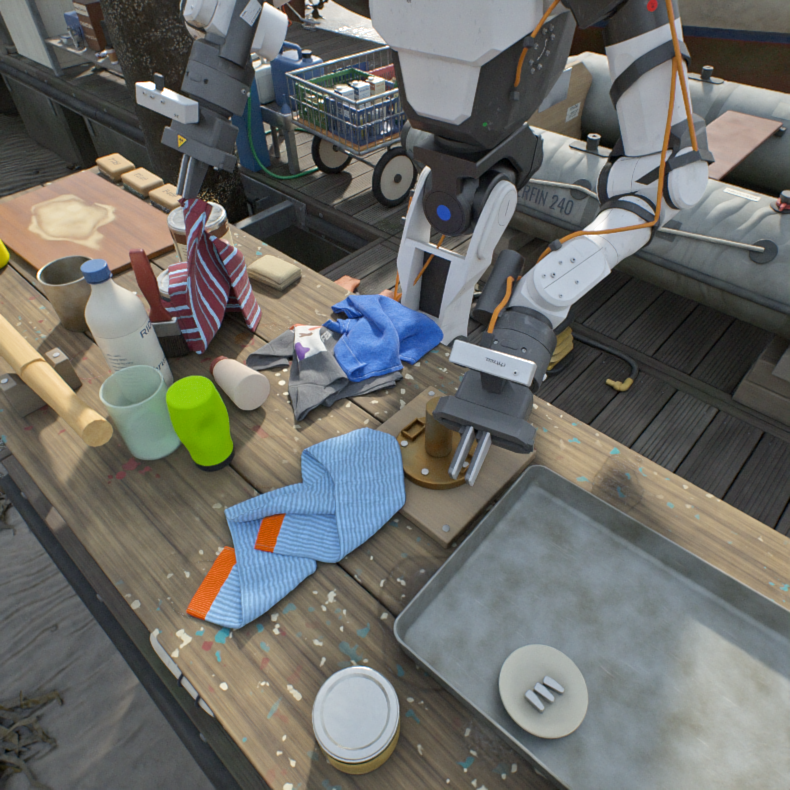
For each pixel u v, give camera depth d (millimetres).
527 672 619
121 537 752
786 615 626
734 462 1810
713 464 1806
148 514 776
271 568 707
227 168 835
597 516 741
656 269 1842
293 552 721
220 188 2944
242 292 1009
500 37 758
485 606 674
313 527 747
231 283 1080
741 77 4563
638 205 767
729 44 4252
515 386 668
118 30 2420
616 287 2478
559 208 1963
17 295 1138
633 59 725
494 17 742
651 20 697
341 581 703
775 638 642
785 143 2223
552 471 759
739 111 2305
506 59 803
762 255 1622
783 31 4024
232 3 768
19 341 894
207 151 817
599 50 4773
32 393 897
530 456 812
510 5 735
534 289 687
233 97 810
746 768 557
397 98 2685
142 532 756
